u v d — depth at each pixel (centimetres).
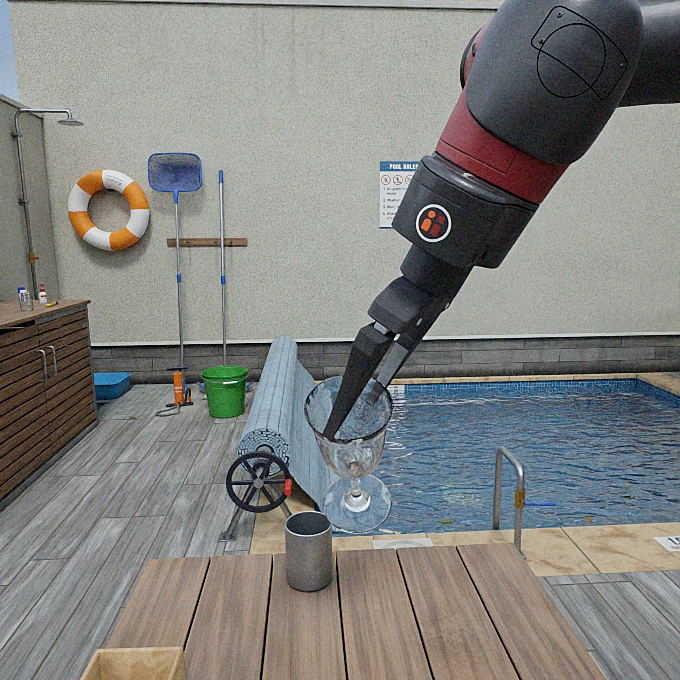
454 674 57.8
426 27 411.1
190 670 58.6
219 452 305.4
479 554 79.7
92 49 398.2
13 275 362.2
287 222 430.7
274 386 292.7
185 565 77.5
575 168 438.5
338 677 57.5
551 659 59.7
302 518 76.0
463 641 62.5
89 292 430.2
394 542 212.4
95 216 419.9
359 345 36.0
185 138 413.9
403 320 35.7
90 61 399.6
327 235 434.8
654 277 460.1
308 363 456.1
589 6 28.5
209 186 421.6
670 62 40.9
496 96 30.9
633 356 475.0
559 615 66.7
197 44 402.4
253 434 227.6
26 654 157.1
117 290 431.4
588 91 29.8
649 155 440.7
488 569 76.0
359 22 407.2
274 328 445.8
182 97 408.4
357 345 36.1
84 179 401.0
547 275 453.4
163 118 410.2
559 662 59.3
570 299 458.6
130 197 405.3
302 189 426.8
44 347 282.4
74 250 423.5
